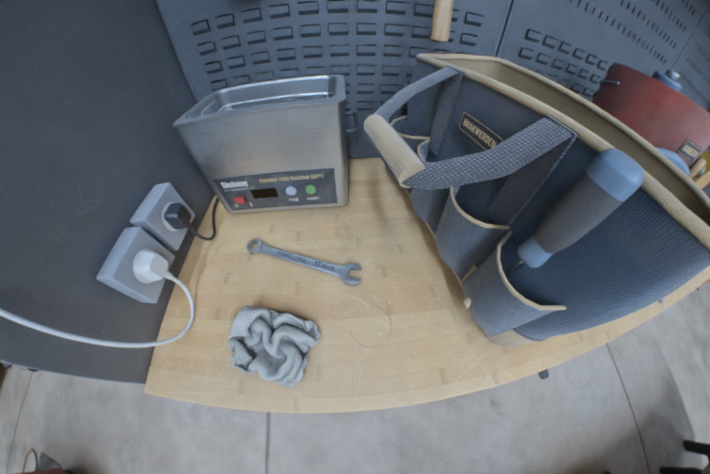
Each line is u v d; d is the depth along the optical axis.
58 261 0.128
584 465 0.575
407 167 0.150
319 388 0.234
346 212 0.416
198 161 0.292
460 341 0.267
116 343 0.161
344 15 0.276
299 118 0.261
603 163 0.076
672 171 0.116
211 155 0.288
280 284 0.322
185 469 0.639
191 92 0.343
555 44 0.280
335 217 0.408
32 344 0.088
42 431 0.488
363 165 0.514
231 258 0.349
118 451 0.602
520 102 0.145
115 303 0.195
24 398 0.552
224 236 0.379
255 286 0.318
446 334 0.274
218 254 0.354
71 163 0.140
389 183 0.471
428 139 0.296
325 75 0.342
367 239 0.376
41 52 0.077
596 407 0.748
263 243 0.361
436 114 0.261
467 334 0.272
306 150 0.304
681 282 0.066
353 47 0.322
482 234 0.209
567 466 0.599
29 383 0.630
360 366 0.251
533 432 0.749
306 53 0.320
